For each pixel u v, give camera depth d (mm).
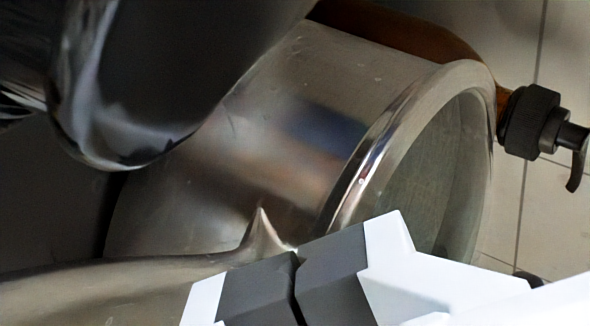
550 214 607
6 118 88
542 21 473
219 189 271
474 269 93
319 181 263
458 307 86
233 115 280
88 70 72
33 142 244
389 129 262
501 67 517
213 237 269
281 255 119
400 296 97
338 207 254
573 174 464
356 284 106
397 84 285
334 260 111
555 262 651
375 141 262
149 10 76
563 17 463
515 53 502
